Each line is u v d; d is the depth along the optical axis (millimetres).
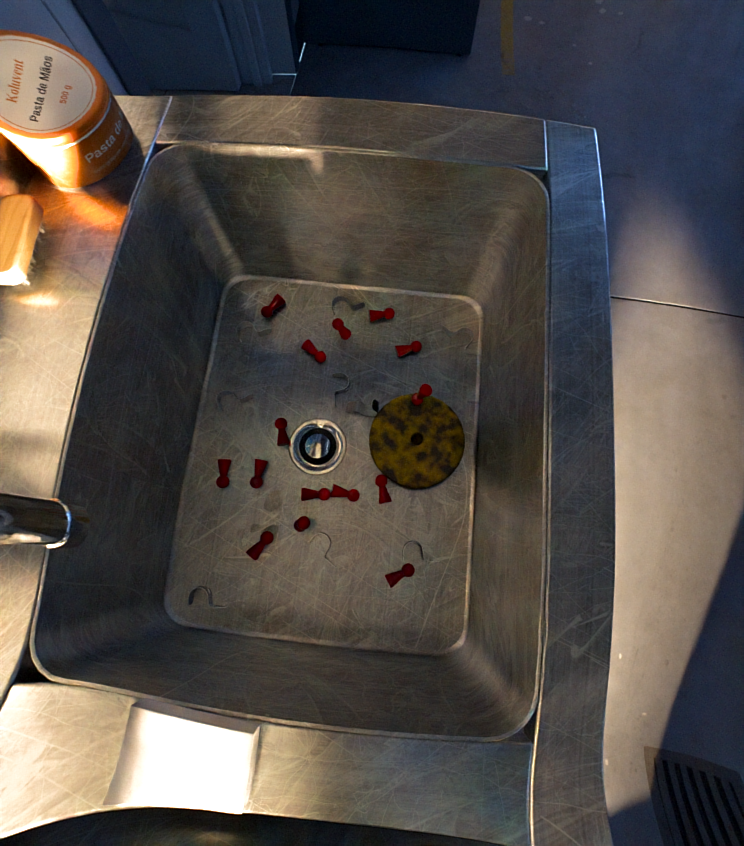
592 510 411
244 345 728
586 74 1713
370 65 1698
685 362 1411
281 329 735
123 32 1472
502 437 562
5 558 392
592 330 453
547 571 398
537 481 431
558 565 399
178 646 527
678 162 1611
